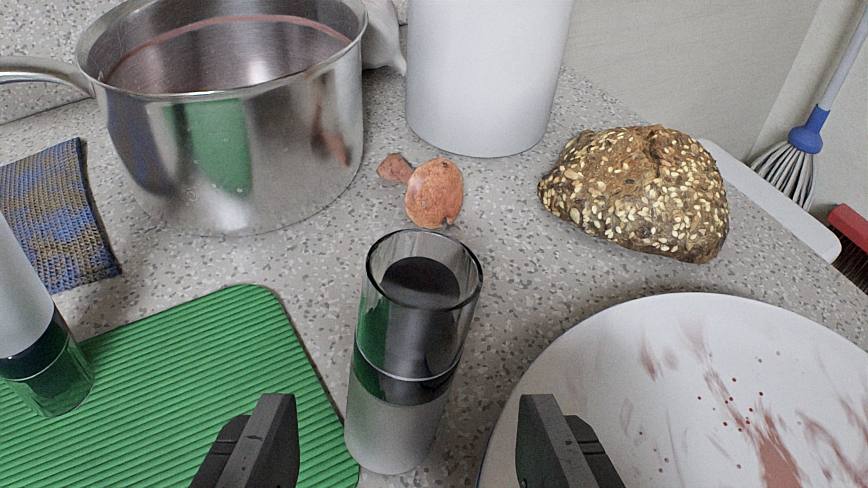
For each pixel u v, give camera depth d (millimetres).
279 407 111
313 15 333
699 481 187
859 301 279
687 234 277
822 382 213
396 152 347
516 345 249
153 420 206
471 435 217
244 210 272
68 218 283
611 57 693
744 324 229
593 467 99
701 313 230
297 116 252
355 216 303
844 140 943
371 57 394
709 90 878
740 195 340
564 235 303
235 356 231
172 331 237
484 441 215
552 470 93
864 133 902
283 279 268
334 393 226
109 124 252
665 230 278
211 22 337
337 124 279
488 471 174
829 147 975
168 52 329
